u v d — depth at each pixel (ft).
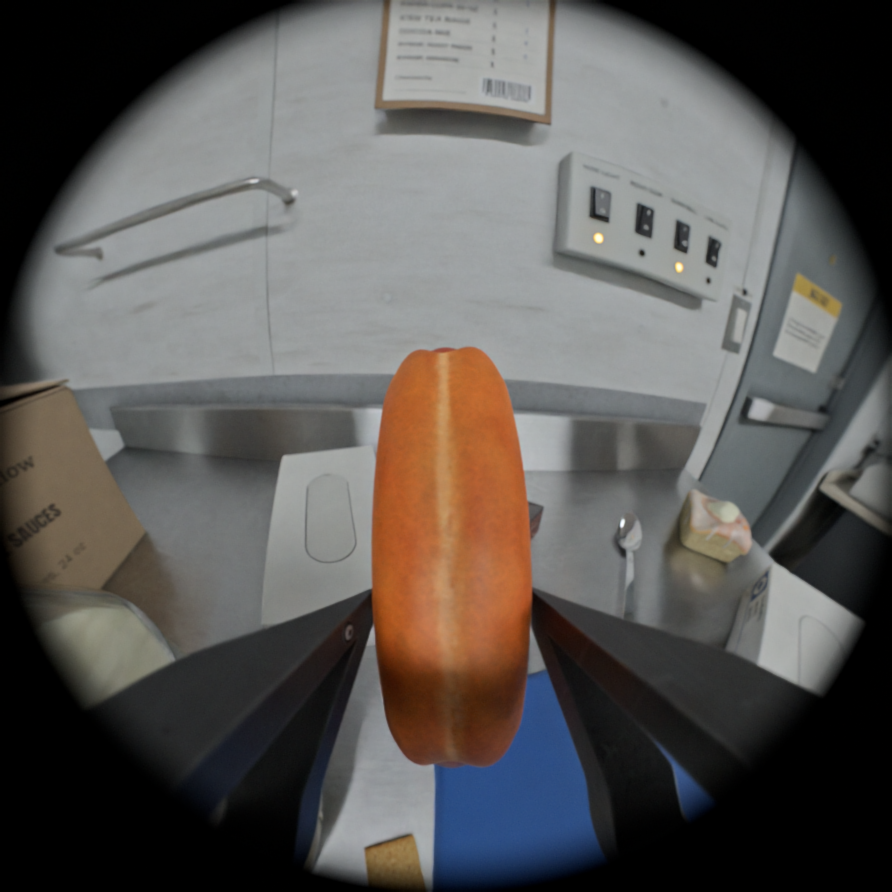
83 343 1.100
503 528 0.242
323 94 0.706
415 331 1.324
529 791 0.348
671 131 0.759
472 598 0.213
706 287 1.041
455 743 0.166
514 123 0.826
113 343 1.145
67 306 0.957
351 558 0.754
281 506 0.896
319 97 0.712
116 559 0.657
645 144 0.817
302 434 1.409
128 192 0.749
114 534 0.670
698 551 0.985
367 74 0.677
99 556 0.584
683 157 0.819
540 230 1.096
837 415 1.821
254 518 1.086
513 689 0.190
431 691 0.184
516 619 0.214
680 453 1.569
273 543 0.752
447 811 0.316
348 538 0.819
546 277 1.208
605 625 0.167
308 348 1.329
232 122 0.703
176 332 1.192
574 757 0.405
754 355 1.318
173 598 0.652
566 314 1.294
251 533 1.009
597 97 0.721
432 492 0.252
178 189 0.813
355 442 1.441
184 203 0.680
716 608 0.715
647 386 1.479
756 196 0.849
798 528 2.786
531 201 1.027
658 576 0.905
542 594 0.251
